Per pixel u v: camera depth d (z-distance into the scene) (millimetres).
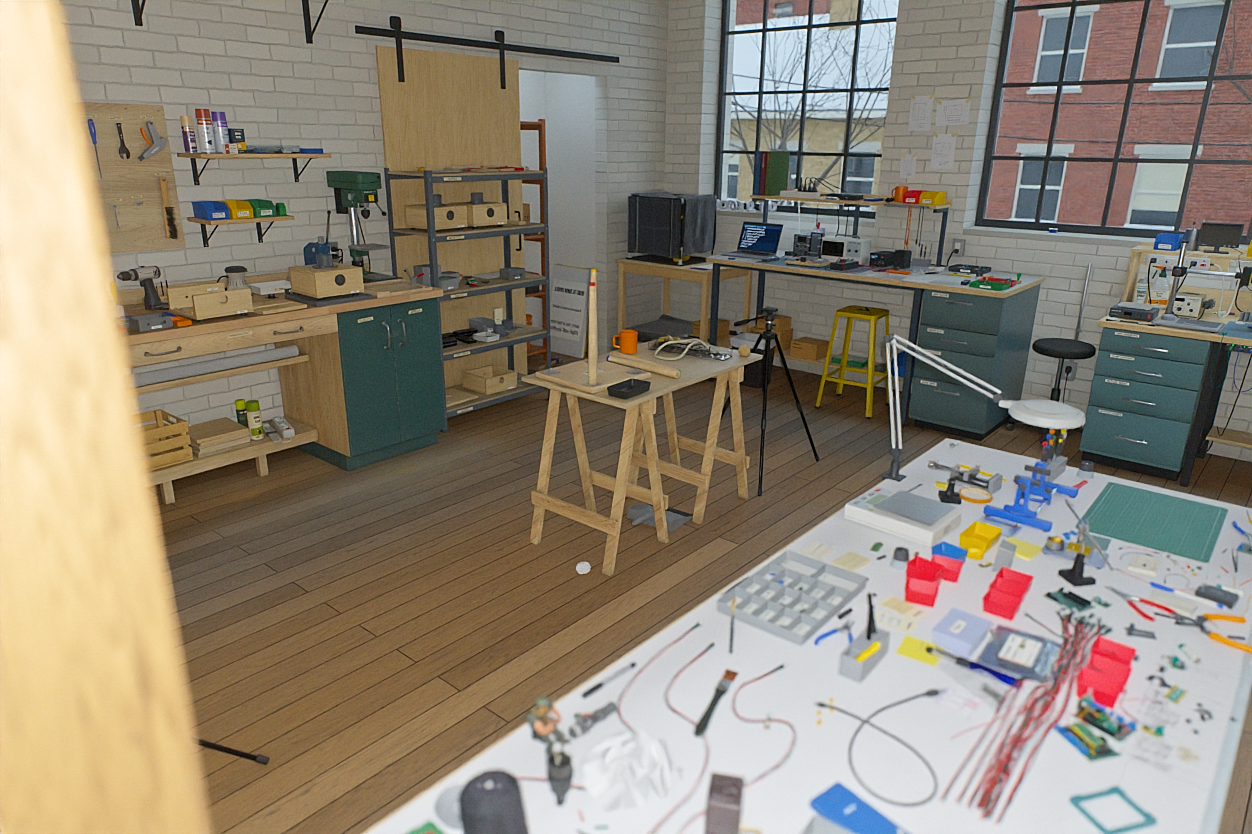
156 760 634
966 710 1453
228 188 4230
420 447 4713
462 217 4834
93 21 3660
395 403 4437
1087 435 4572
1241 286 4472
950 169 5356
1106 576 1909
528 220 6265
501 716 2558
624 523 3839
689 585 3316
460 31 5064
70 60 3627
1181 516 2214
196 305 3571
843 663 1531
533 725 1282
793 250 5818
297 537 3670
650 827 1199
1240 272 4102
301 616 3073
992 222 5465
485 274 5404
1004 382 4988
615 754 1298
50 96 497
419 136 4920
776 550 3607
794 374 6303
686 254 6209
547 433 3570
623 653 2875
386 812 2195
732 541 3682
